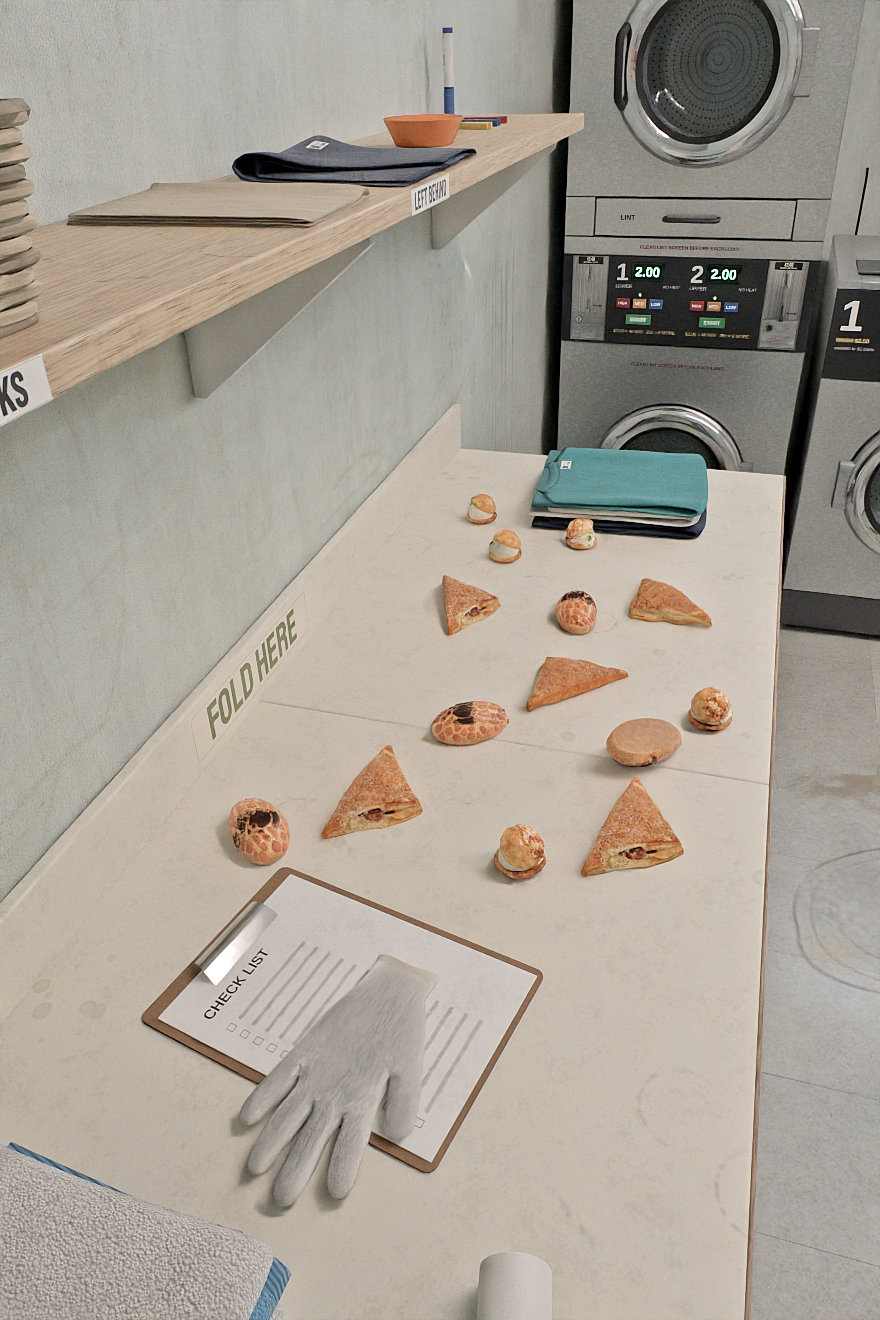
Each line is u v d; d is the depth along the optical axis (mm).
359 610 1561
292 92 1246
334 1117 813
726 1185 774
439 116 1362
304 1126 811
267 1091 832
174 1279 643
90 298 602
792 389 2755
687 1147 802
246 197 916
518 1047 885
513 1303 661
